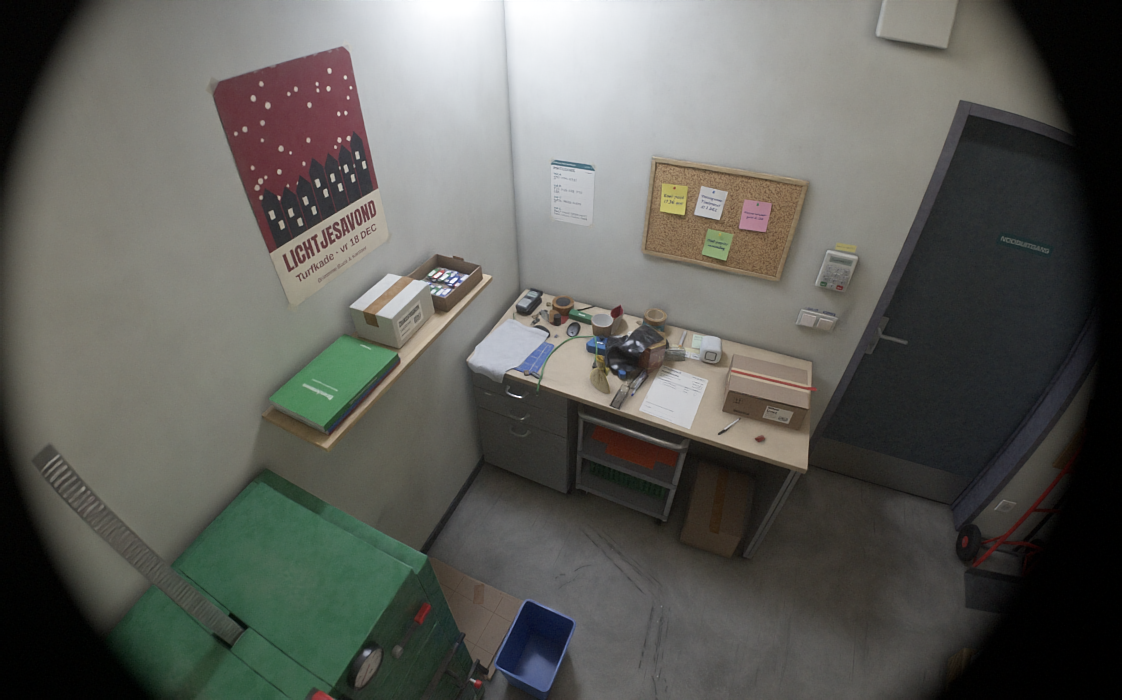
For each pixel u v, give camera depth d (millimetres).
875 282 1830
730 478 2431
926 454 2326
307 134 1186
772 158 1749
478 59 1781
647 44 1709
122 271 855
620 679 1904
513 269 2530
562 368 2144
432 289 1682
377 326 1438
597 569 2297
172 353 992
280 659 870
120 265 849
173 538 1069
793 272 1960
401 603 1024
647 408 1952
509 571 2297
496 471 2753
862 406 2344
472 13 1671
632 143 1947
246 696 806
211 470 1145
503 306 2527
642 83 1797
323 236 1322
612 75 1826
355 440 1667
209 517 1162
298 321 1313
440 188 1771
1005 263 1690
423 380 1985
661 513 2369
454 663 1442
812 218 1806
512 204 2337
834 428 2493
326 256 1350
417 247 1731
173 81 852
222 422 1151
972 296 1819
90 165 753
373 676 943
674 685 1874
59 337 764
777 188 1793
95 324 826
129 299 880
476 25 1712
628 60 1770
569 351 2232
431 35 1510
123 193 823
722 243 2015
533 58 1916
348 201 1375
